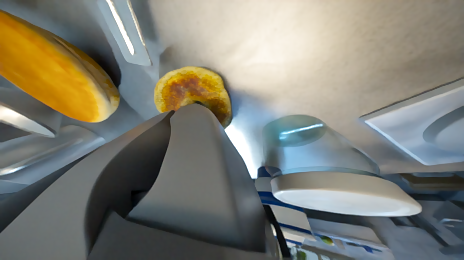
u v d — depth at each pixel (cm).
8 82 17.8
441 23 5.7
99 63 11.6
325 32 6.7
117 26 7.2
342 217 178.0
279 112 11.8
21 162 16.6
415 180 92.5
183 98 10.2
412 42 6.3
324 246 165.6
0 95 12.1
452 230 54.7
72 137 23.9
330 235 138.1
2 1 8.9
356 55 7.2
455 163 12.4
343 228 137.3
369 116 9.7
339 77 8.3
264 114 12.5
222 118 11.3
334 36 6.8
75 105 10.7
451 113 7.8
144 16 7.8
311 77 8.7
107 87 10.5
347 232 133.2
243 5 6.5
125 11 6.5
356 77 8.1
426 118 8.5
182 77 8.9
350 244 150.0
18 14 9.4
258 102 11.4
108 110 11.3
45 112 15.1
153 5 7.3
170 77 9.0
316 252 168.5
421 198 150.9
